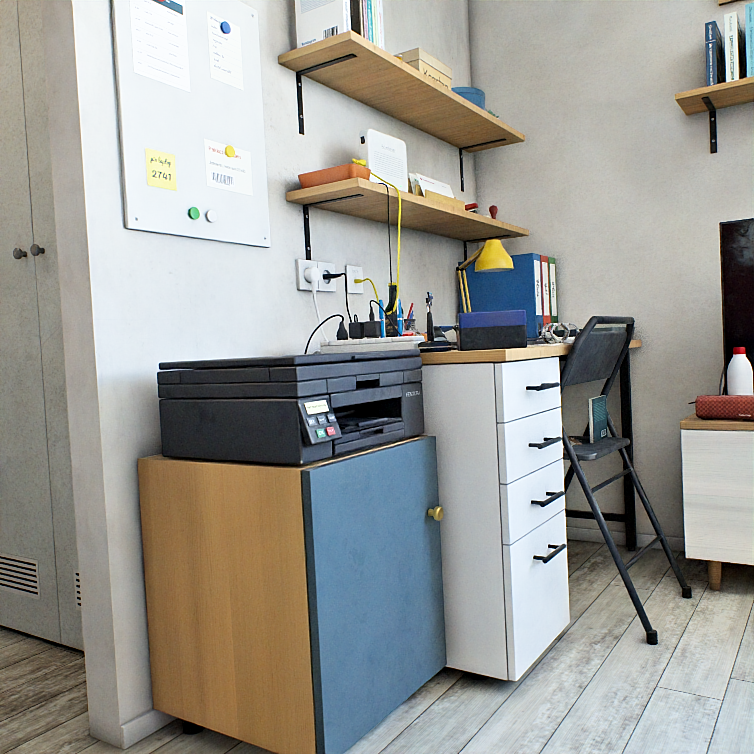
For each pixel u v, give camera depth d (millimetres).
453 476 1554
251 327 1708
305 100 1902
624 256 2498
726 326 2135
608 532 1773
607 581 2181
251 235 1698
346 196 1806
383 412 1491
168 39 1498
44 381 1844
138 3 1435
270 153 1779
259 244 1720
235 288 1665
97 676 1405
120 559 1385
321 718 1187
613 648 1713
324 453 1239
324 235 1959
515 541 1524
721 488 1990
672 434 2446
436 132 2461
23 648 1891
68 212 1368
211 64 1600
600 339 1896
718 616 1870
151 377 1457
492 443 1498
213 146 1599
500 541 1501
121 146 1401
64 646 1891
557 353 1731
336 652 1219
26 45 1801
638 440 2509
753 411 1963
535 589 1606
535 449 1626
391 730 1394
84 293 1356
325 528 1201
